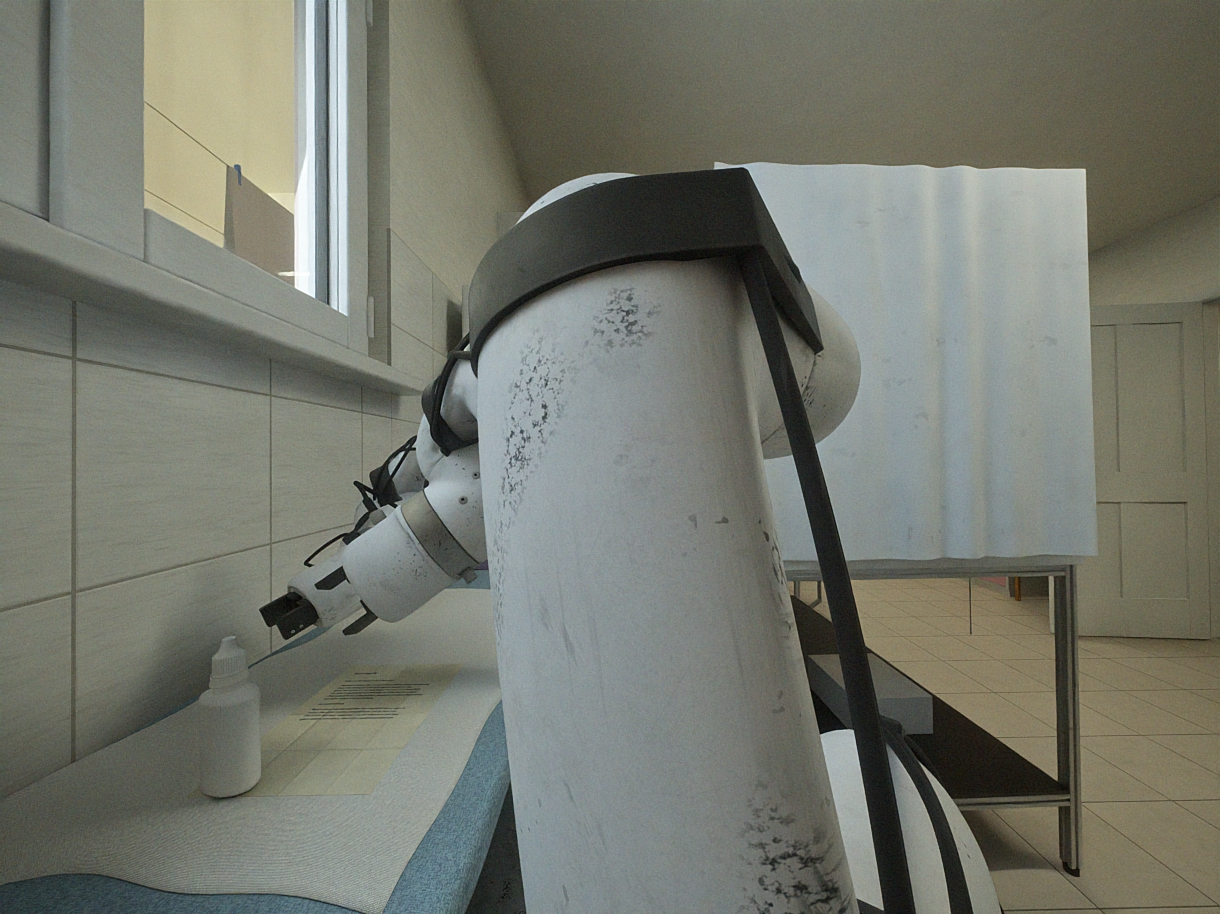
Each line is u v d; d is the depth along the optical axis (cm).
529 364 8.3
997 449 103.9
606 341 7.5
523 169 207.6
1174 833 118.2
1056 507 104.6
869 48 147.9
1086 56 151.8
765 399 11.3
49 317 33.3
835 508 101.5
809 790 6.2
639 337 7.3
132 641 38.8
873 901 10.9
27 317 32.0
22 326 31.7
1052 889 103.3
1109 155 202.2
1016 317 103.9
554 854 7.4
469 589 71.9
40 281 31.1
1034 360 104.7
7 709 30.8
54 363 33.5
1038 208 105.1
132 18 41.3
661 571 6.6
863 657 6.1
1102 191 229.8
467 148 132.0
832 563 6.4
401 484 45.7
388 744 32.7
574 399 7.6
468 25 134.2
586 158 200.5
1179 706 177.6
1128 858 111.1
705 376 7.2
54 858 23.5
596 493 7.2
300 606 34.9
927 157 202.2
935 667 212.5
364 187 80.1
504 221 164.7
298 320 62.8
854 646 6.2
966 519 101.9
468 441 31.4
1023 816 124.3
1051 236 104.9
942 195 104.3
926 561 104.7
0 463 30.5
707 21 138.2
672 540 6.7
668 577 6.6
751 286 7.6
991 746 122.7
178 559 43.0
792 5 133.6
